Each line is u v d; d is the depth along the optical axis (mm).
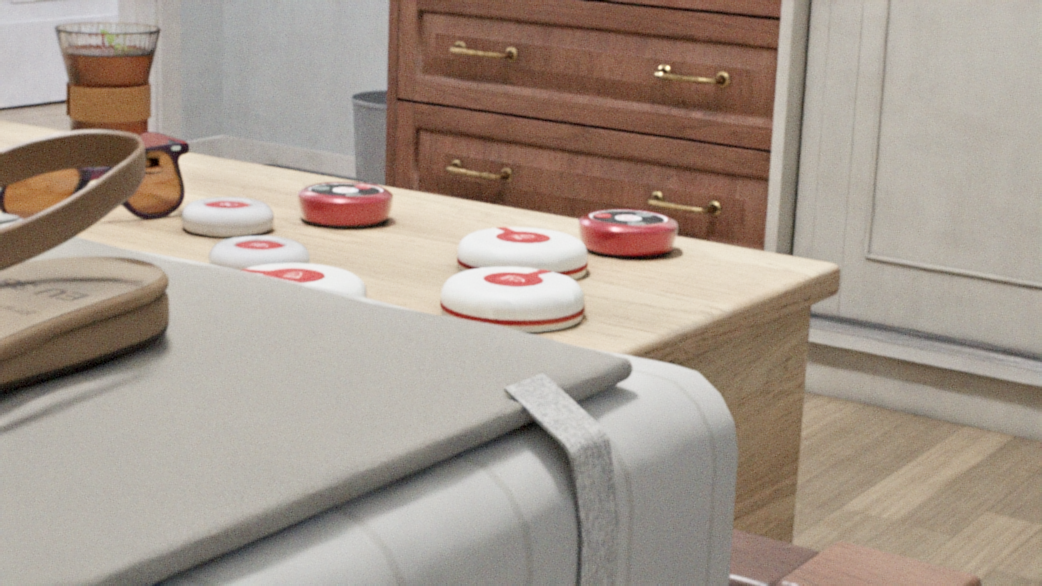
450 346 646
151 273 647
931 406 2519
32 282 630
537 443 595
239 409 569
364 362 623
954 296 2497
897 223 2524
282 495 503
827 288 1268
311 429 556
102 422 554
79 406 567
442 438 558
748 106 2794
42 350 581
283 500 501
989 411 2474
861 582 737
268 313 679
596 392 632
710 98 2826
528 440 595
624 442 622
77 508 486
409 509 537
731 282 1217
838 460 2338
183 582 475
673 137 2888
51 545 462
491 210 1412
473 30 3044
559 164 2997
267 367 617
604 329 1092
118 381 595
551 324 1080
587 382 624
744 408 1218
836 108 2543
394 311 694
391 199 1346
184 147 1343
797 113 2564
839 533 2094
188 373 609
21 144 636
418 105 3128
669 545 644
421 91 3119
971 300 2485
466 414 580
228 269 804
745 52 2783
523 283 1102
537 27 2979
